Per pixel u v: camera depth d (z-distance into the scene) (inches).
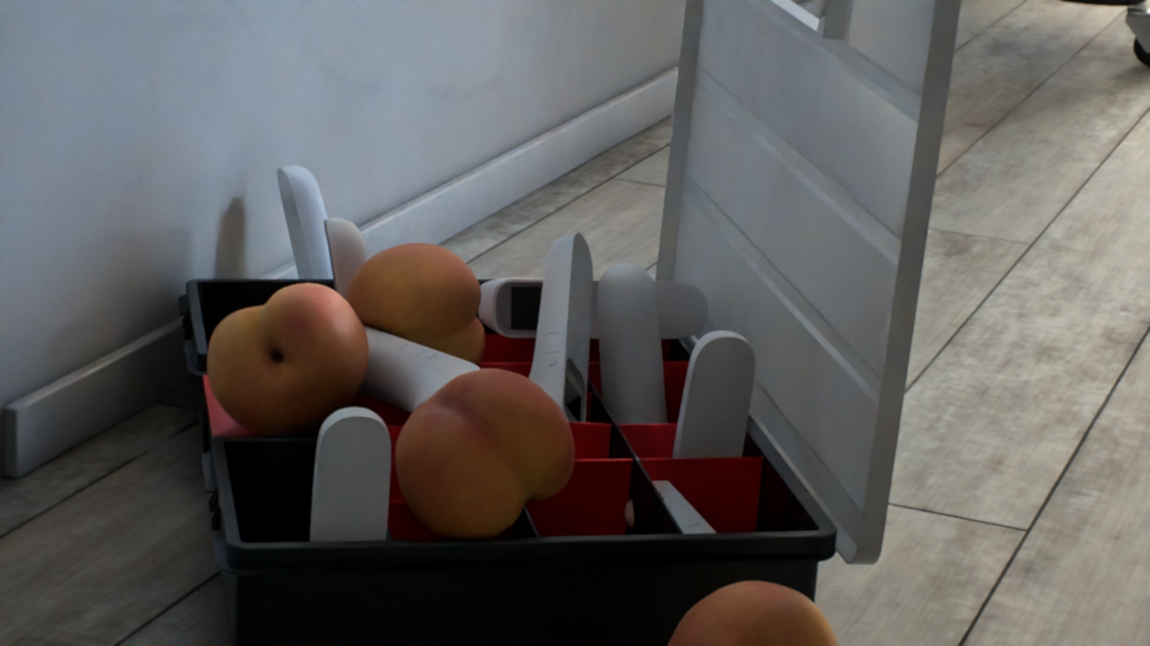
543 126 85.42
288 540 52.78
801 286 54.22
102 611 50.04
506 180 81.95
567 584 48.18
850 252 51.00
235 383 52.17
